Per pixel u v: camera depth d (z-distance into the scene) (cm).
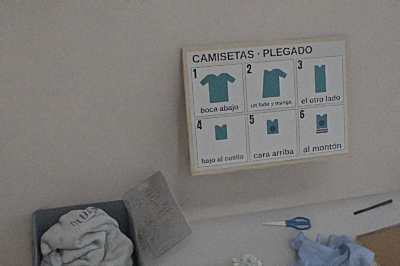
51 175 166.9
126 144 167.5
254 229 181.7
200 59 157.7
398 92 179.9
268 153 165.9
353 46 168.7
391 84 177.9
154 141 169.1
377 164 191.6
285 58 162.6
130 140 167.2
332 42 164.7
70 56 151.7
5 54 147.5
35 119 157.8
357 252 164.0
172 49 157.1
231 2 154.5
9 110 154.9
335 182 191.1
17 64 149.5
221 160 163.4
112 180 172.1
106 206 174.4
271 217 186.6
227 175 180.2
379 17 166.1
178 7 152.0
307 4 159.4
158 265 168.1
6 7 142.0
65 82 154.8
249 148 164.5
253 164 165.3
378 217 186.7
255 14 157.6
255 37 160.7
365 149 187.5
